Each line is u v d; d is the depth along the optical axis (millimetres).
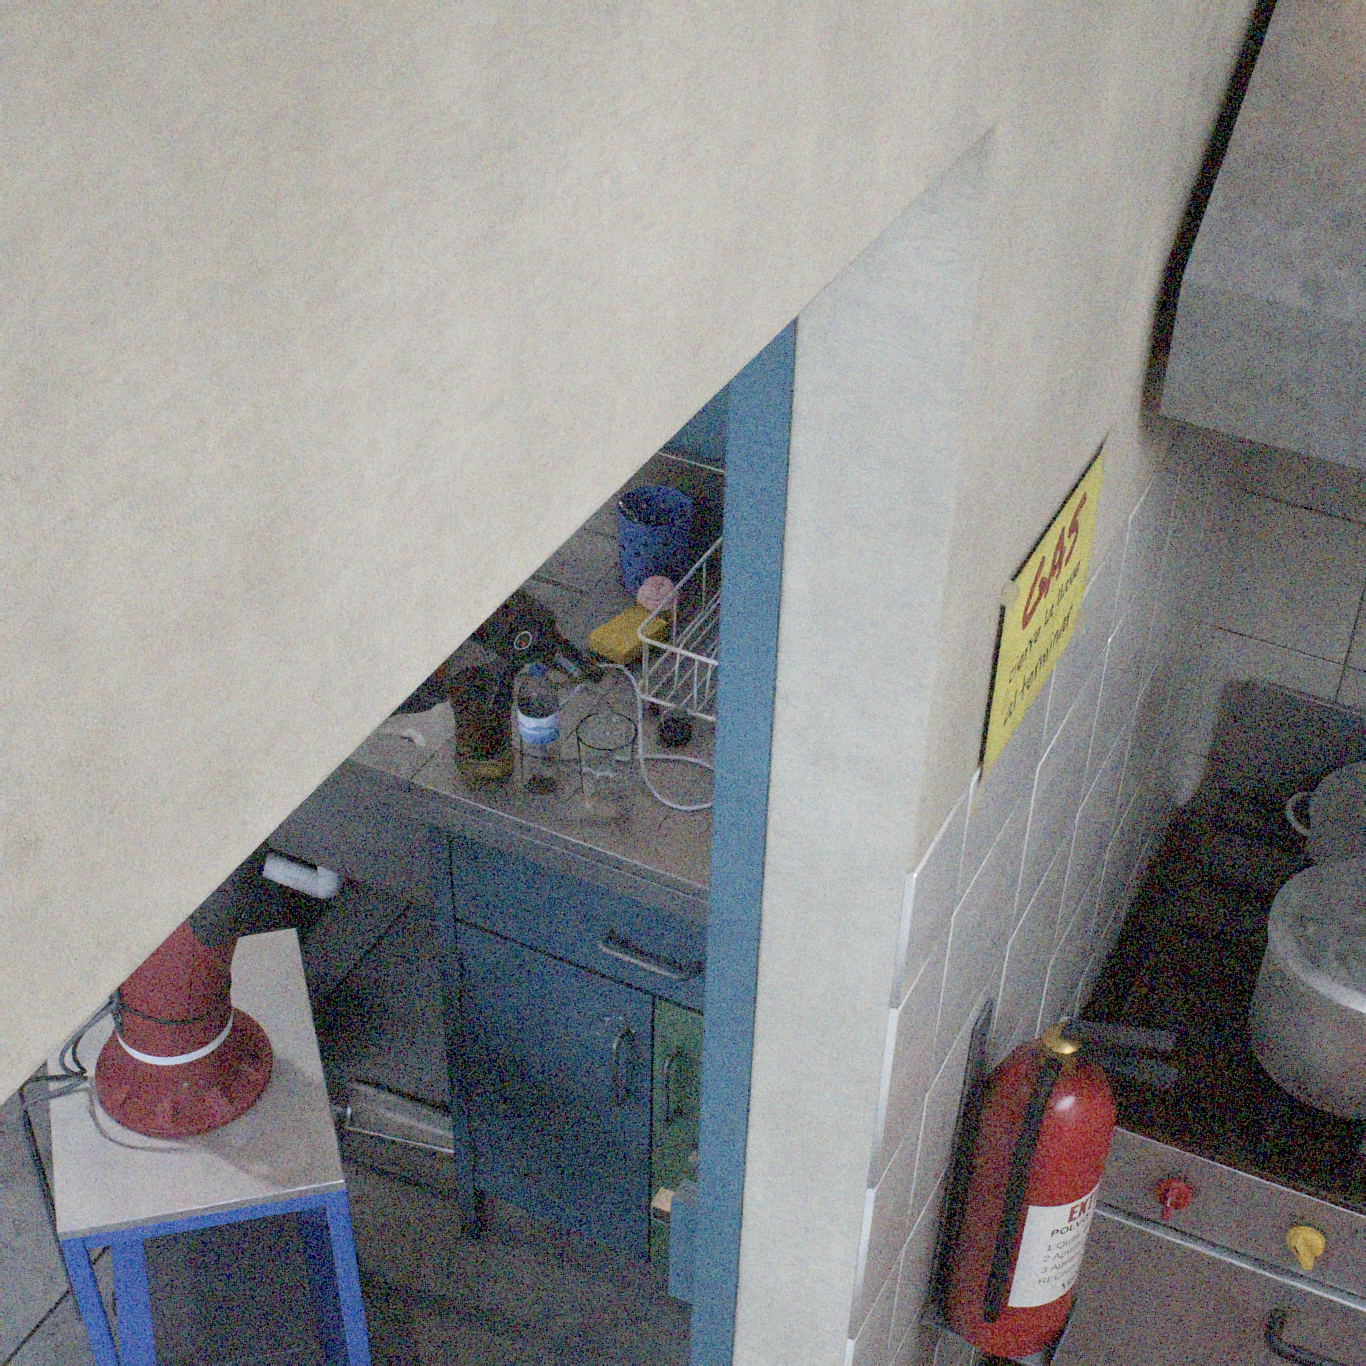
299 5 491
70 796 502
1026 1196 1796
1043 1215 1807
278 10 484
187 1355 2469
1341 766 2513
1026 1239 1830
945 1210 1918
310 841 2738
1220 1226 2180
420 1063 3306
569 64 625
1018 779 1625
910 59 910
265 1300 2541
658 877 2375
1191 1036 2197
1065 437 1435
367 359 571
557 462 702
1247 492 2449
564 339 679
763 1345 1775
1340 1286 2146
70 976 524
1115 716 1999
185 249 480
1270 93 1601
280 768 592
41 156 425
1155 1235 2217
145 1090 2274
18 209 423
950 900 1518
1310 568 2462
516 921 2565
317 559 578
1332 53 1598
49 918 508
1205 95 1559
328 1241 2742
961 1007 1692
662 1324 2913
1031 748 1637
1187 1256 2212
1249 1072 2222
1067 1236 1836
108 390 470
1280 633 2531
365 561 603
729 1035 1560
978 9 980
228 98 477
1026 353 1262
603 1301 2942
